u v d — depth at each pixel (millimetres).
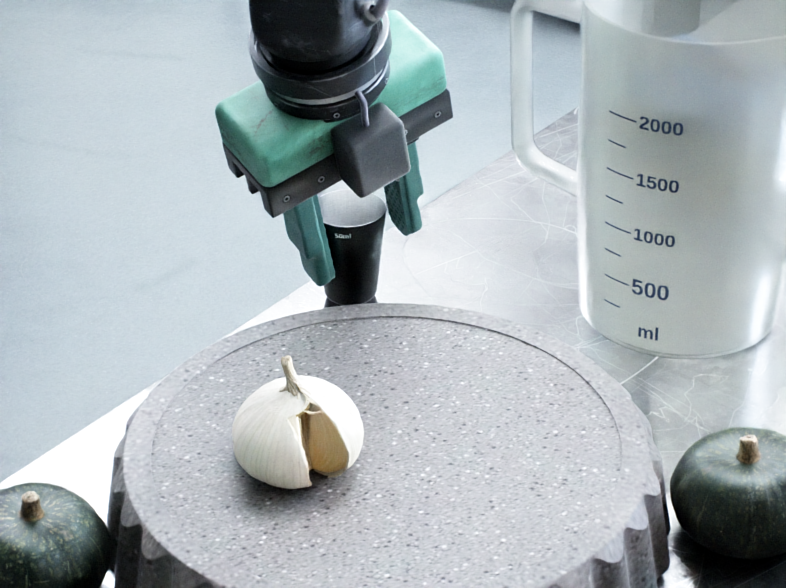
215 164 3094
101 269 2828
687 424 1040
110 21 3564
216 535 889
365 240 1060
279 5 924
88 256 2860
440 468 929
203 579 864
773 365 1086
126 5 3623
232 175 3062
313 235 1031
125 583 917
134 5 3623
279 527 894
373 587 858
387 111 970
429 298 1150
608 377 990
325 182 992
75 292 2776
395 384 989
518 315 1133
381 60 948
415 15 3567
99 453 1026
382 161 972
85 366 2618
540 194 1253
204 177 3058
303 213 1016
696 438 1029
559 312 1135
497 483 919
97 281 2801
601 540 881
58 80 3359
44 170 3085
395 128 963
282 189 977
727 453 940
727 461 934
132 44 3478
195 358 1010
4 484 1004
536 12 3571
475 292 1155
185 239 2897
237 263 2837
